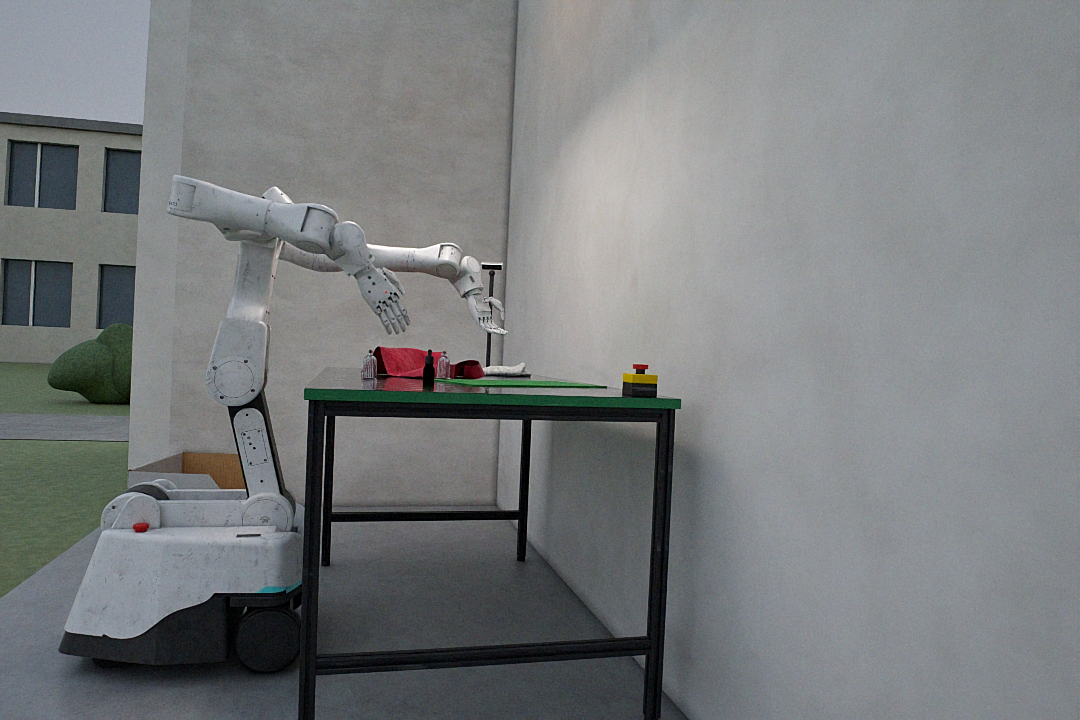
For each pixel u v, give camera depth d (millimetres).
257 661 1951
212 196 1644
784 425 1481
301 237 1657
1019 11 968
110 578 1905
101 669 1934
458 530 3658
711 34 1859
